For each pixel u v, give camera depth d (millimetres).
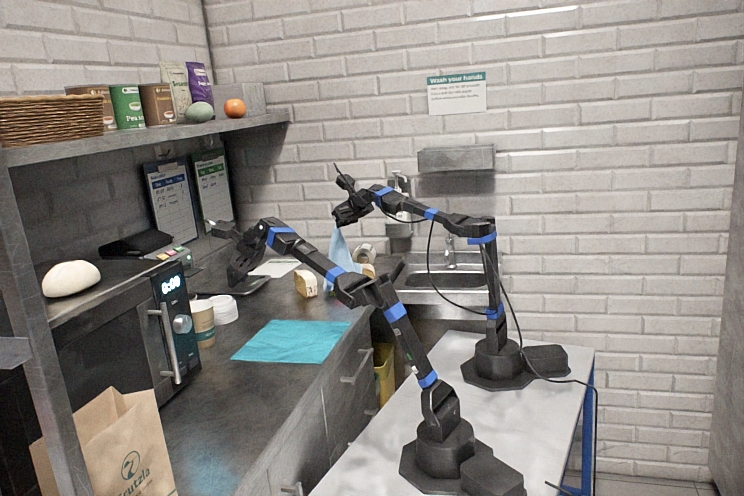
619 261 1914
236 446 1025
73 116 1152
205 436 1064
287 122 2084
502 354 1497
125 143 1218
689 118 1739
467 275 1965
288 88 2044
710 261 1839
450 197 2007
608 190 1860
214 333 1482
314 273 2000
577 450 2159
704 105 1715
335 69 1979
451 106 1910
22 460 842
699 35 1667
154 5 1775
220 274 2010
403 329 1161
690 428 2019
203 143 2032
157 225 1747
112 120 1366
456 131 1933
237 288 1840
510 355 1493
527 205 1941
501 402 1420
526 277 2017
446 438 1159
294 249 1264
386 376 2048
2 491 835
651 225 1854
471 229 1434
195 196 1988
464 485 1103
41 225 1359
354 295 1169
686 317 1913
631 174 1825
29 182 1326
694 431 2020
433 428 1142
